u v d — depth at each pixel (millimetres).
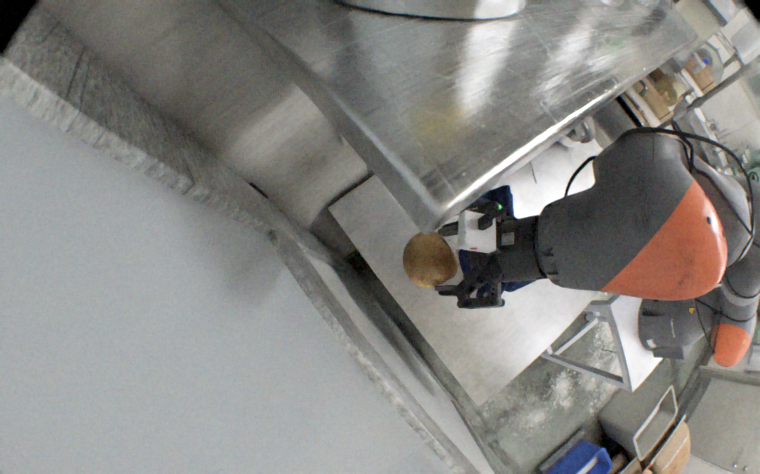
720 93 597
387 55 77
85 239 57
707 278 115
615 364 1378
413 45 77
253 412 101
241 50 172
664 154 135
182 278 113
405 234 619
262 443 90
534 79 77
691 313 463
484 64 77
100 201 72
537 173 638
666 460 775
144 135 113
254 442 87
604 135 885
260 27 80
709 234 109
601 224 188
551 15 82
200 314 112
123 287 70
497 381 593
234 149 285
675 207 127
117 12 51
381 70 76
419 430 305
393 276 611
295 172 430
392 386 324
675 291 143
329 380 205
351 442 157
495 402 1360
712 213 108
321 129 372
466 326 604
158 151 125
